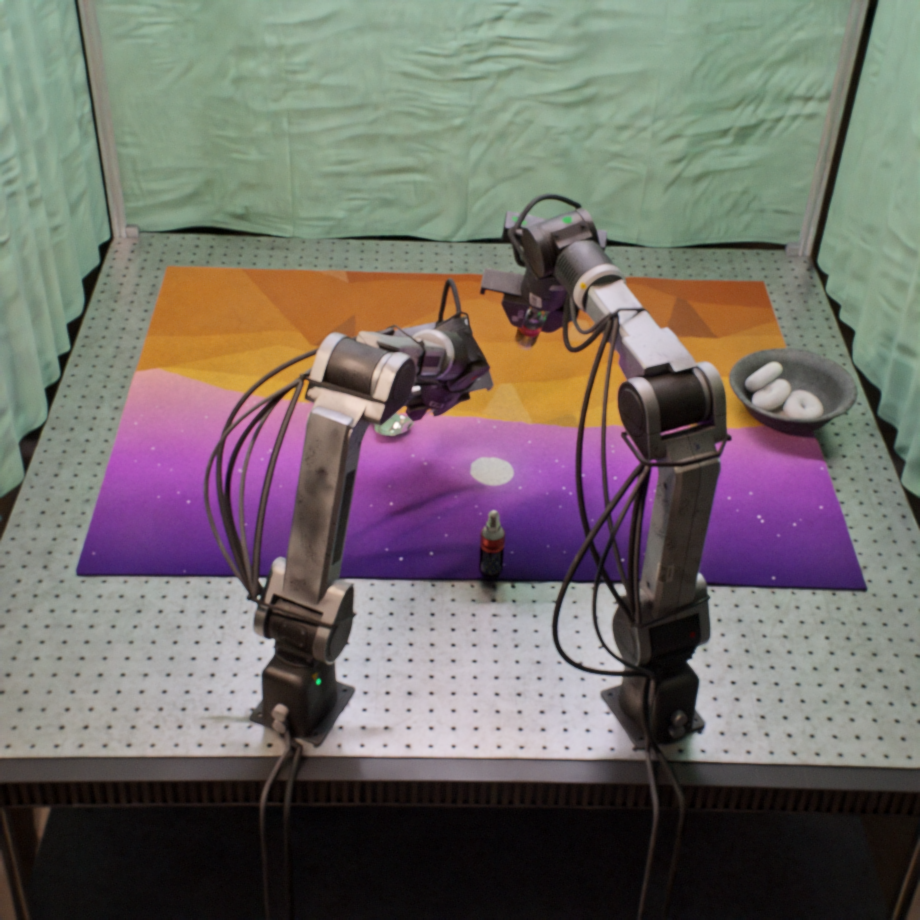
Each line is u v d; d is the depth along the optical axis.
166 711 1.614
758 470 1.992
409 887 1.988
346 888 1.984
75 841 2.030
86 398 2.066
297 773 1.556
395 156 2.385
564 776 1.567
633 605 1.495
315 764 1.566
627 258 2.447
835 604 1.794
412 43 2.266
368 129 2.353
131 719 1.603
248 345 2.183
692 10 2.228
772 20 2.262
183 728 1.596
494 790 1.569
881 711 1.660
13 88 1.896
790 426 2.017
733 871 2.033
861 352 2.194
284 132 2.335
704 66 2.288
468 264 2.407
